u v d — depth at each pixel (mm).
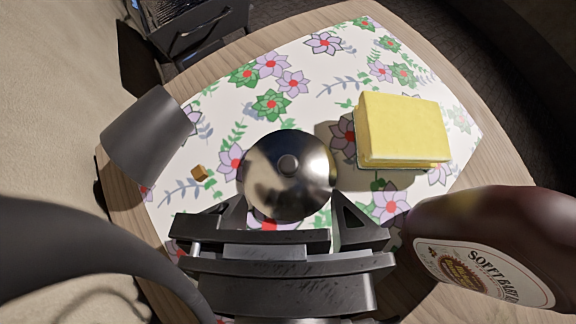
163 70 1233
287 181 180
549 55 1028
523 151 1100
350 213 129
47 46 164
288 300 70
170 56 426
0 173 73
